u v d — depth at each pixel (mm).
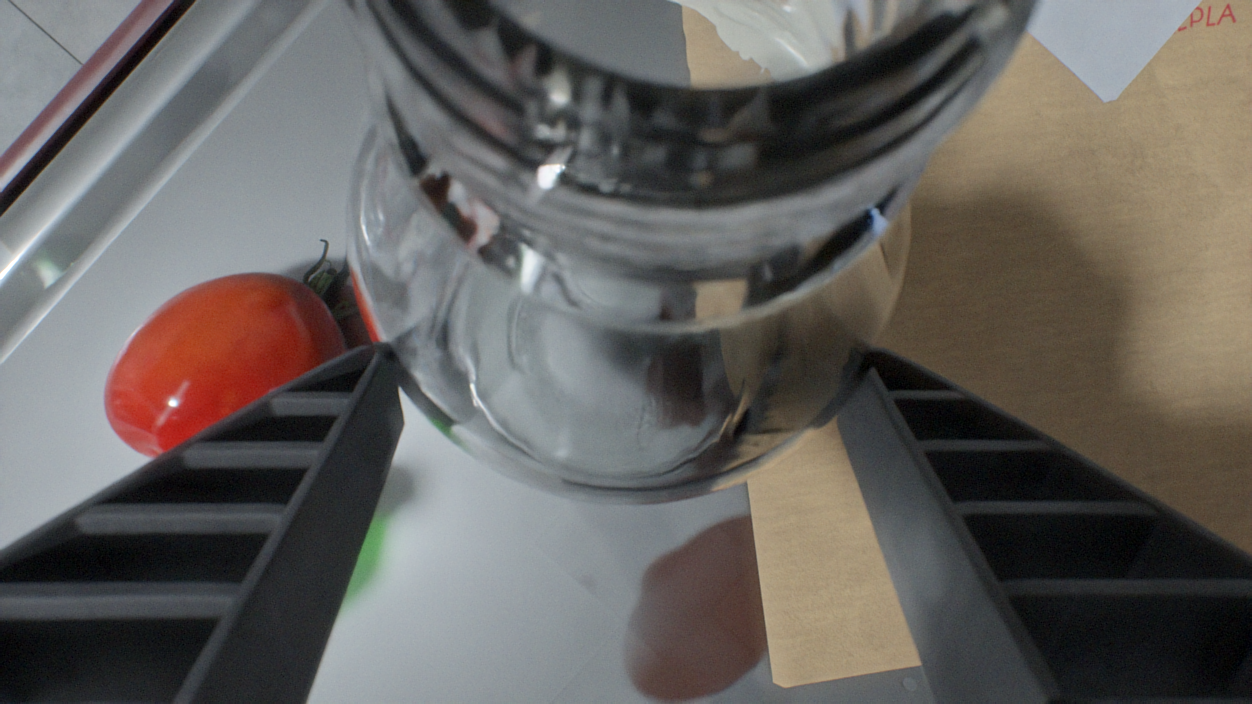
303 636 90
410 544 262
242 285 214
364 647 263
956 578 86
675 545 266
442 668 264
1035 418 267
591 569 265
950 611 87
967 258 264
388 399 123
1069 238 265
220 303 207
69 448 256
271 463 101
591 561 265
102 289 255
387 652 263
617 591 265
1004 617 75
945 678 89
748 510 266
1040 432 103
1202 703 67
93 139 243
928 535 93
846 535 264
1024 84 262
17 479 256
